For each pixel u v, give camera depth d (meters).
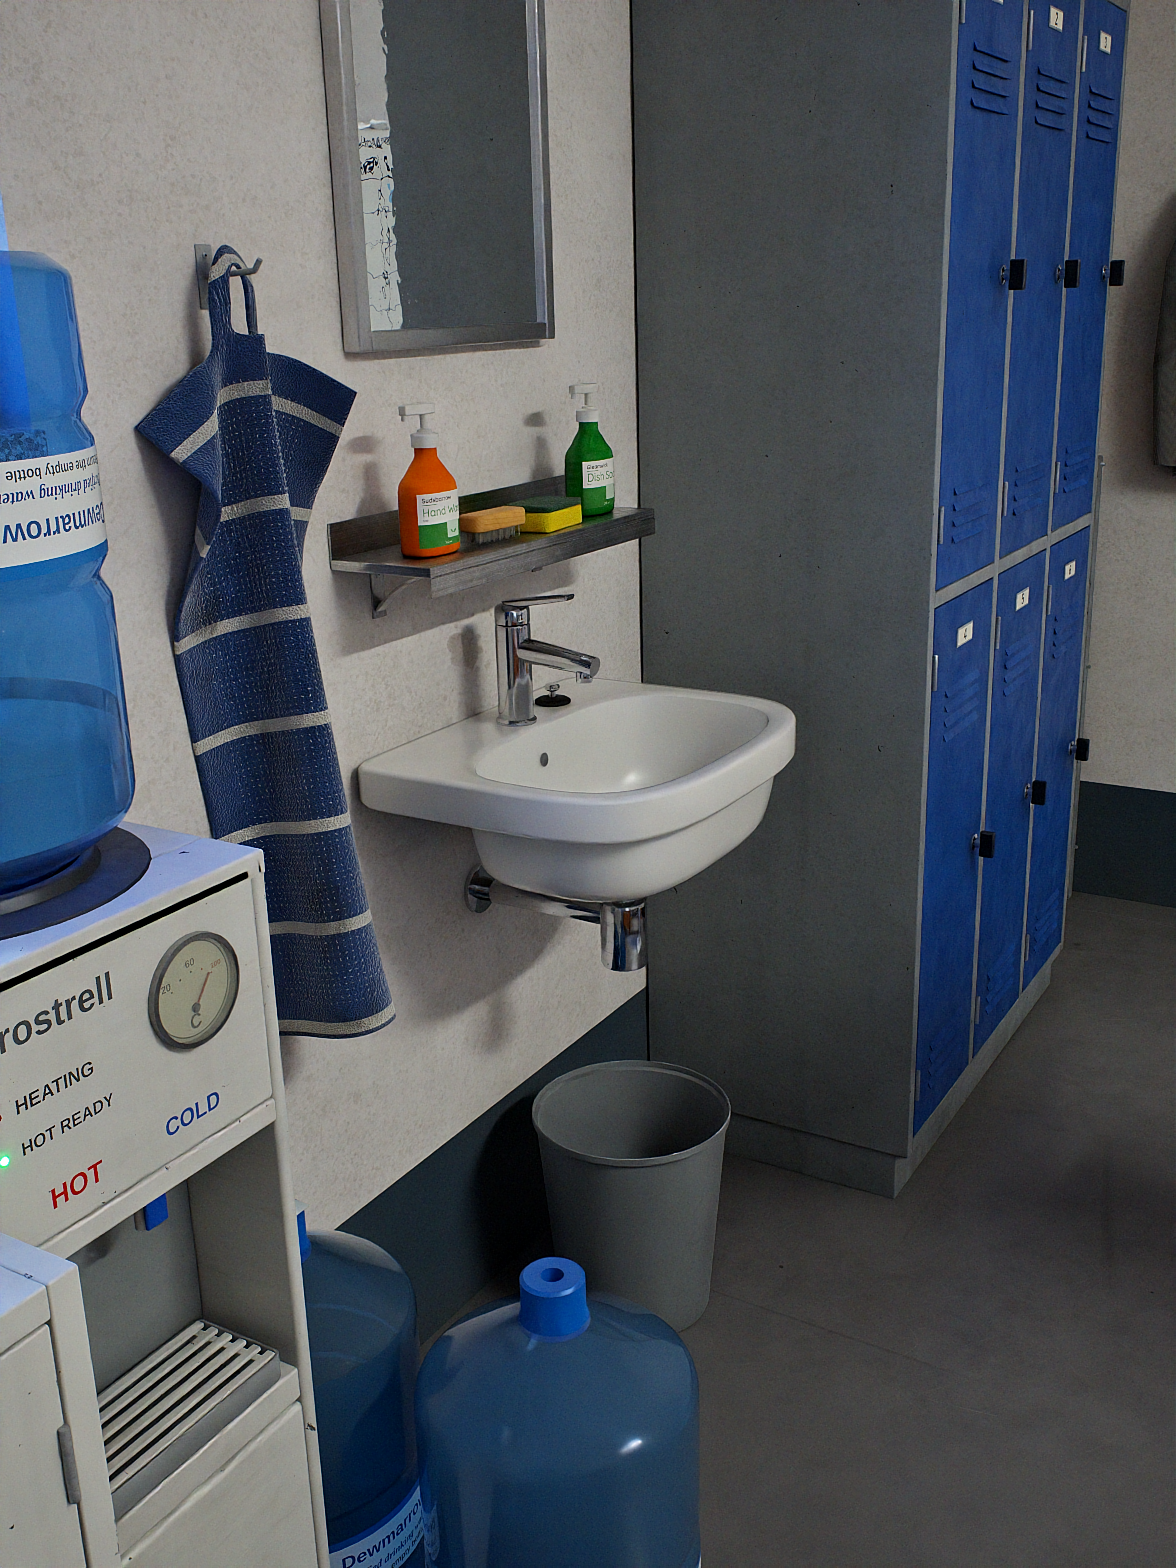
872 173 1.991
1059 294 2.450
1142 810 3.466
